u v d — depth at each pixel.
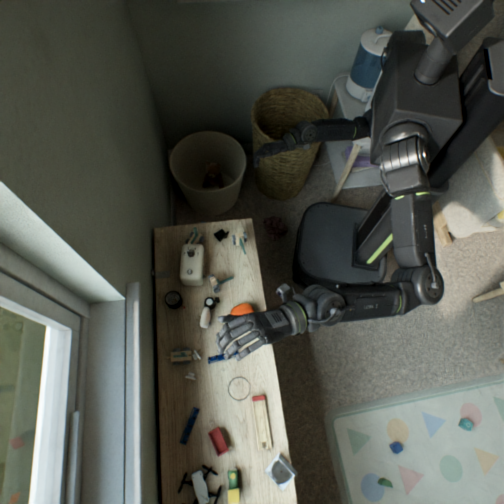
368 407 1.620
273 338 0.586
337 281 1.612
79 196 0.645
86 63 0.771
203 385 1.051
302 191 2.108
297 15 1.459
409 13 1.524
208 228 1.271
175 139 2.004
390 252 1.969
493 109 0.797
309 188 2.120
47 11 0.597
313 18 1.481
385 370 1.700
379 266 1.654
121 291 0.837
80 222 0.636
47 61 0.575
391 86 0.872
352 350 1.732
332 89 1.843
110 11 1.045
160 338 1.101
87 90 0.757
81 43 0.753
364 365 1.705
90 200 0.699
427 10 0.682
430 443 1.571
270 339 0.581
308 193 2.104
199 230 1.266
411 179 0.790
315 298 0.649
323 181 2.147
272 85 1.763
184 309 1.143
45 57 0.569
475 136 0.873
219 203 1.873
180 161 1.904
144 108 1.437
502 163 1.473
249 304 1.104
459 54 1.594
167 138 1.988
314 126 1.201
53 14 0.621
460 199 1.661
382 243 1.416
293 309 0.624
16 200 0.449
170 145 2.042
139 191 1.162
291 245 1.954
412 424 1.600
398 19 1.541
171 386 1.045
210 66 1.614
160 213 1.537
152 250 1.267
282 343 1.728
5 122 0.436
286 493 0.949
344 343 1.744
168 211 1.795
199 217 1.996
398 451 1.514
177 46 1.504
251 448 0.989
